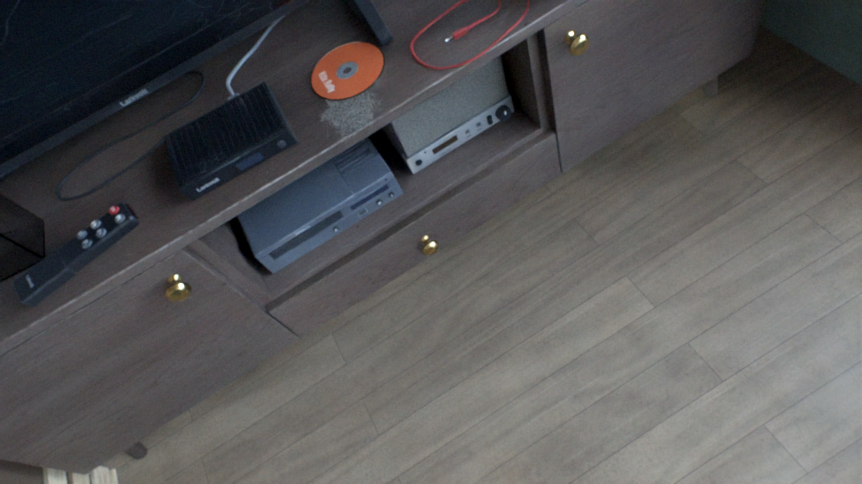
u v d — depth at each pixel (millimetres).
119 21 773
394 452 1071
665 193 1198
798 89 1244
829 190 1115
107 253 808
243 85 922
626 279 1126
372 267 1052
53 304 785
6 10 709
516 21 836
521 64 947
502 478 1002
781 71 1277
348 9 953
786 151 1178
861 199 1091
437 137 1014
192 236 798
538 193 1278
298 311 1037
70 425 956
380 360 1171
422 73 832
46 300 791
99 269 796
